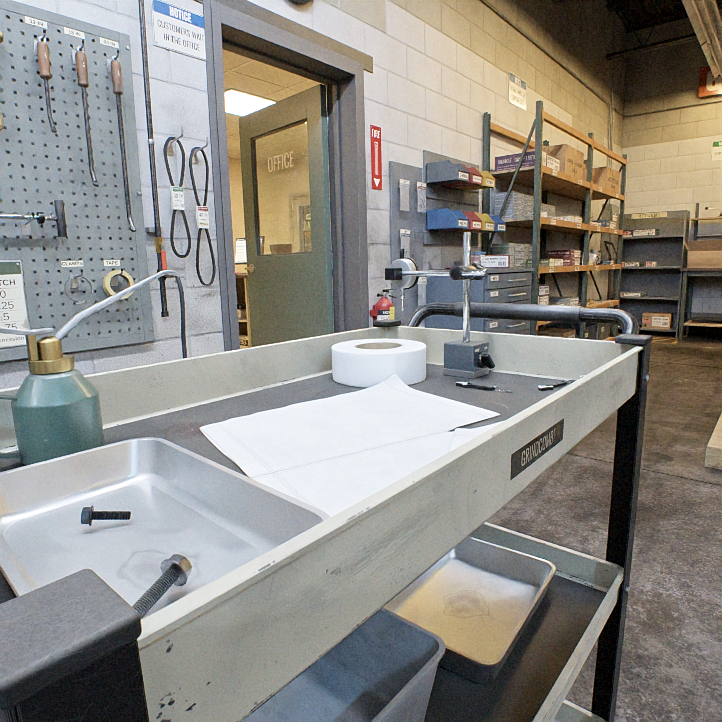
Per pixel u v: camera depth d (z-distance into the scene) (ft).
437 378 2.720
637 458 2.401
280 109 10.228
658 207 21.888
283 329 11.207
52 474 1.260
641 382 2.311
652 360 16.497
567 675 1.905
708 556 5.460
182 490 1.295
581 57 17.611
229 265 7.383
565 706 2.898
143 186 6.350
